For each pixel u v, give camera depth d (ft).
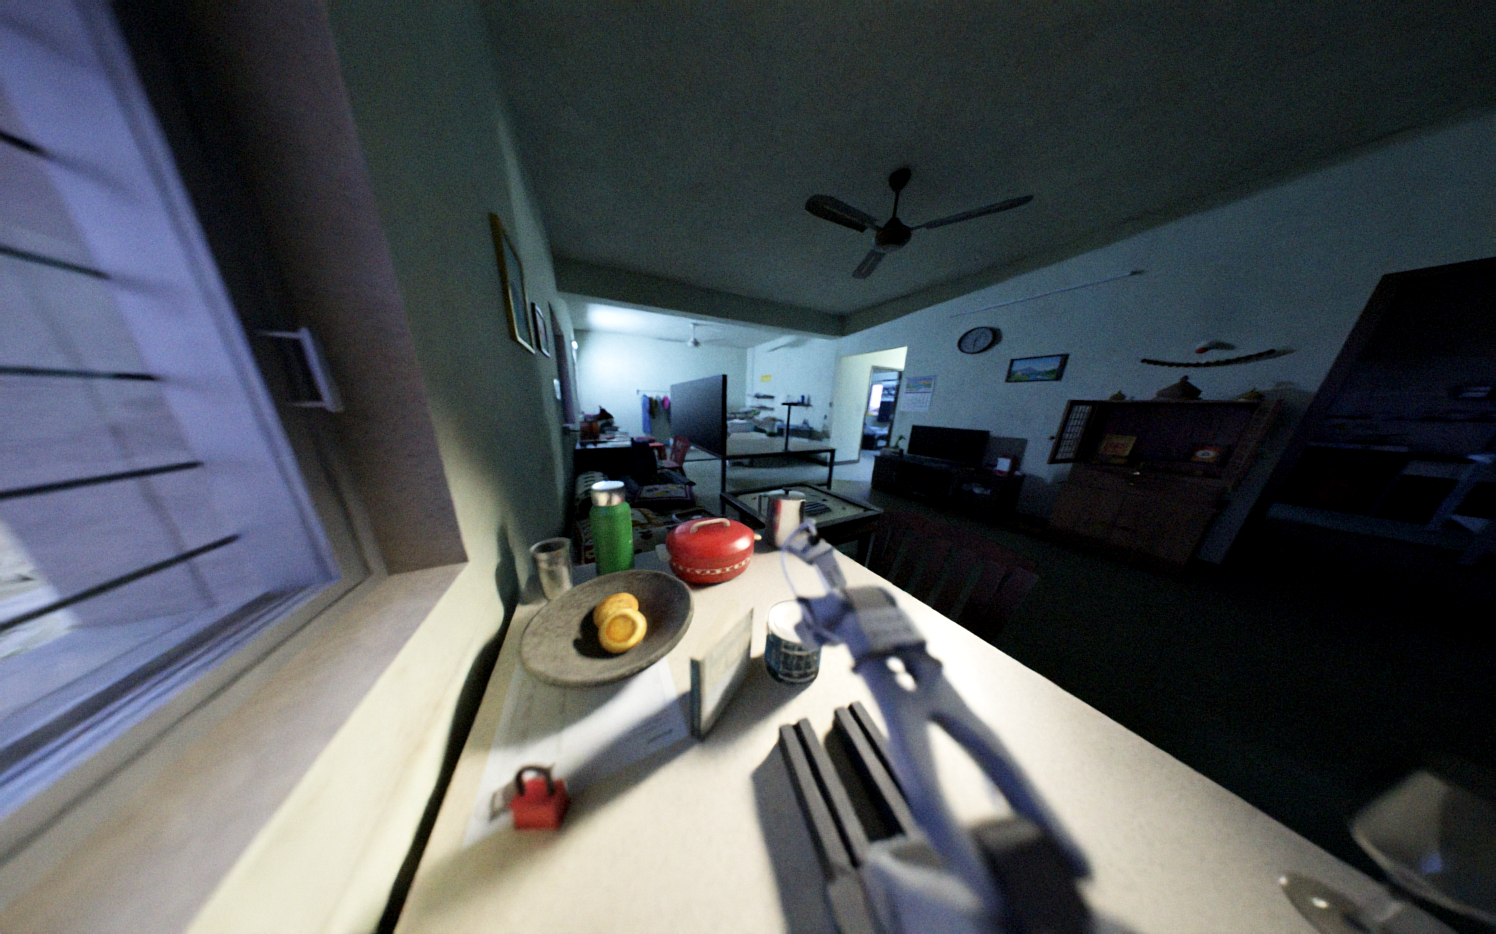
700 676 1.067
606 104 4.067
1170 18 3.059
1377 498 9.659
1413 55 3.329
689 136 4.530
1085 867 0.393
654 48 3.411
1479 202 3.886
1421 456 8.734
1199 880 0.839
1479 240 3.904
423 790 0.988
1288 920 0.776
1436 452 9.334
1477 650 4.101
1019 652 3.907
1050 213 6.133
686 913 0.768
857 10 3.047
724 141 4.604
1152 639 4.178
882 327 11.875
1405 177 4.218
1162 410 6.158
